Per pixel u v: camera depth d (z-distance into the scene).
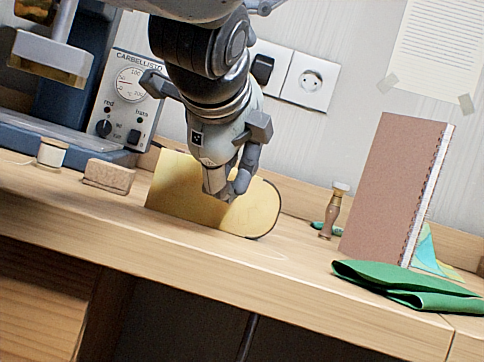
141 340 1.437
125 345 1.437
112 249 0.730
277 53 1.398
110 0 0.262
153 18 0.609
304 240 1.071
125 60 1.246
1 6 1.402
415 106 1.416
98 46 1.255
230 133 0.719
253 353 1.439
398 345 0.737
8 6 1.402
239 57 0.633
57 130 1.106
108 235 0.729
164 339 1.437
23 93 1.380
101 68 1.275
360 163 1.421
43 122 1.181
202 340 1.438
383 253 0.986
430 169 0.954
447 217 1.428
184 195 0.887
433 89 1.414
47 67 1.161
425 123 0.979
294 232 1.134
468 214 1.428
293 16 1.406
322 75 1.401
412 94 1.415
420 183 0.957
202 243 0.763
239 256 0.755
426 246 1.242
